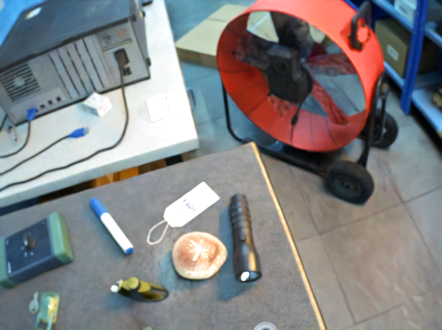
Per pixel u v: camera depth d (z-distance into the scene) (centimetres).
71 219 61.4
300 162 157.3
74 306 50.1
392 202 141.7
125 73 78.5
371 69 114.5
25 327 48.1
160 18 102.8
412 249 126.3
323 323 44.6
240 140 173.4
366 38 109.7
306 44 129.3
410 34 162.2
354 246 132.7
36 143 74.3
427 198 139.2
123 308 49.2
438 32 126.8
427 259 122.0
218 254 51.0
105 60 75.0
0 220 63.9
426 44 155.2
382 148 161.0
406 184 146.0
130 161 67.1
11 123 82.1
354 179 132.8
